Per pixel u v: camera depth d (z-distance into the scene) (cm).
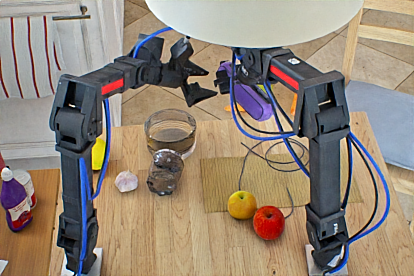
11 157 281.8
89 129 136.8
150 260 160.4
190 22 85.5
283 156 184.7
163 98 325.4
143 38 162.2
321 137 136.4
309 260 158.0
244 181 178.1
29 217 207.5
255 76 160.8
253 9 82.7
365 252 160.9
